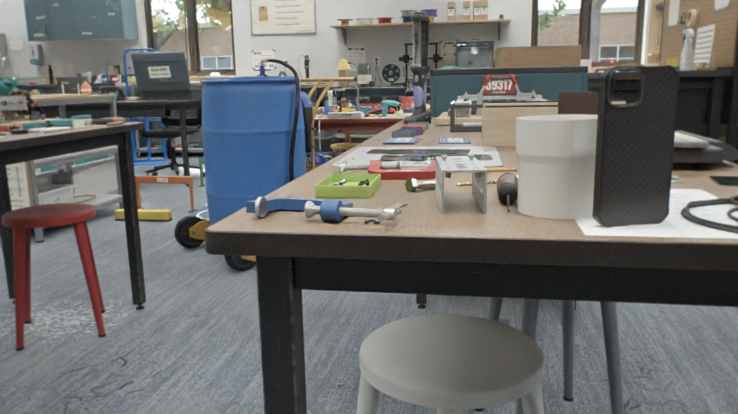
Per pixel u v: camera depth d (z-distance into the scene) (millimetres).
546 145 624
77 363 2026
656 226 598
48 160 3649
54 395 1820
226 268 3031
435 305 2480
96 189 4947
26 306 2353
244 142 3000
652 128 586
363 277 651
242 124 2985
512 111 1297
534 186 643
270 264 658
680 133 1041
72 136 1986
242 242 615
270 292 665
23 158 1840
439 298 2558
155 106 5346
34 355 2093
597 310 2393
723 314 2329
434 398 895
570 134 614
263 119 2998
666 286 599
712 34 3138
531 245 566
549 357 2001
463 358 993
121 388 1852
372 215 628
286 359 677
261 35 7514
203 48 7790
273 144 3037
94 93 7421
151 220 4096
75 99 3889
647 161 592
